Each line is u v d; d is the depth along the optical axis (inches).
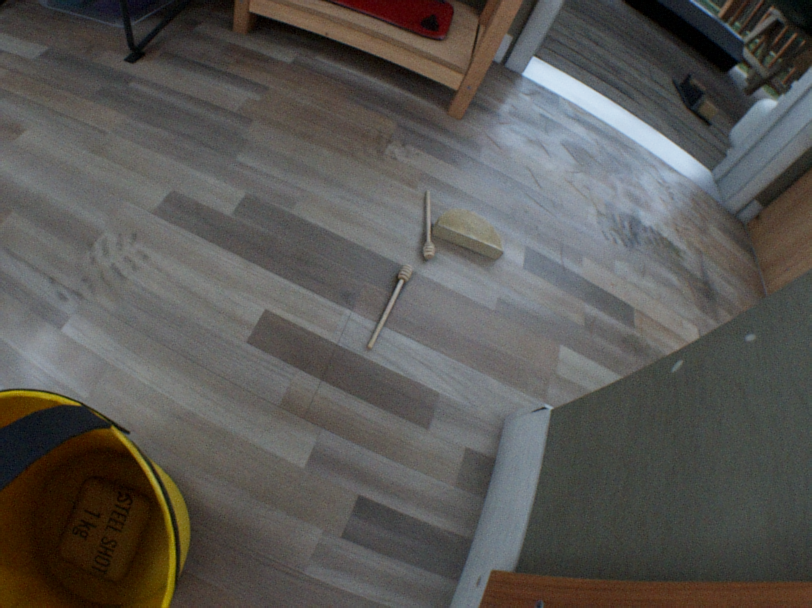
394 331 24.40
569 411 17.02
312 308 24.66
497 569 15.00
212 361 22.31
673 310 27.86
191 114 32.59
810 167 27.66
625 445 12.28
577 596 9.05
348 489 19.37
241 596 16.12
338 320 24.42
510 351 24.40
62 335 21.97
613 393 14.46
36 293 23.08
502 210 30.97
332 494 19.18
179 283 24.58
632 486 10.84
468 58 33.82
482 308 25.90
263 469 19.56
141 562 16.21
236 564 16.94
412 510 18.95
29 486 15.72
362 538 18.06
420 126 35.21
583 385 23.48
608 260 29.79
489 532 17.28
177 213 27.25
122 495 16.39
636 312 27.23
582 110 42.67
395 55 34.96
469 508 19.09
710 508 7.21
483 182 32.41
